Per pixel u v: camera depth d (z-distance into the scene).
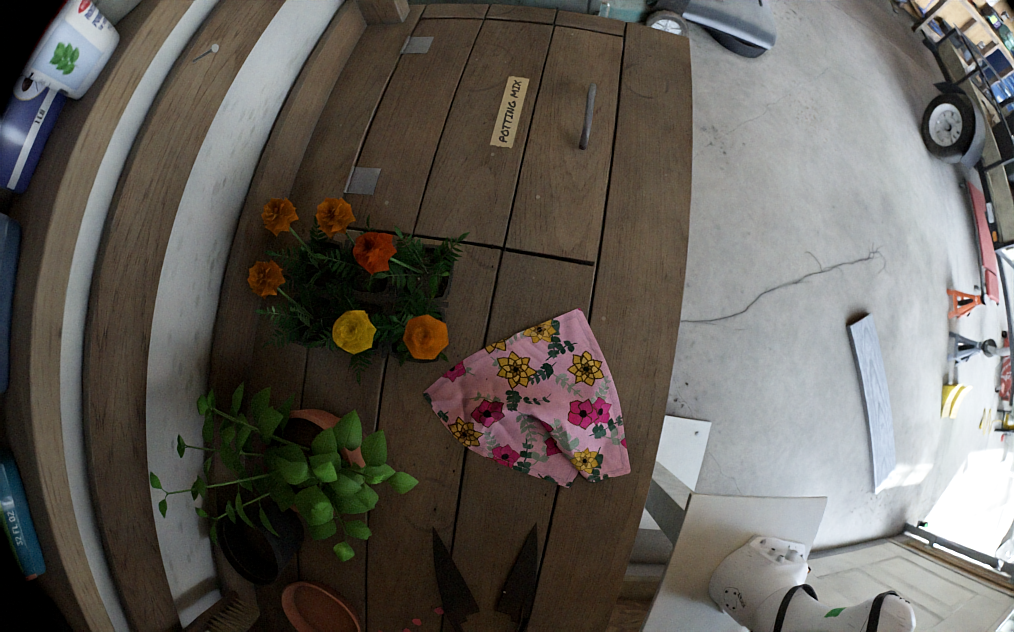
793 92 1.439
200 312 0.349
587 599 0.414
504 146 0.465
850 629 0.238
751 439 1.294
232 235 0.385
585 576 0.418
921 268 1.367
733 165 1.390
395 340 0.379
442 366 0.440
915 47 1.573
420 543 0.420
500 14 0.488
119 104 0.075
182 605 0.251
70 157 0.059
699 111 1.411
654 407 0.437
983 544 1.179
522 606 0.405
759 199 1.378
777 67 1.453
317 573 0.412
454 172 0.462
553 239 0.455
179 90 0.206
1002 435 1.203
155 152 0.208
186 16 0.177
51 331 0.065
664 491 0.935
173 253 0.288
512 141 0.466
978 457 1.264
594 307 0.447
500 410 0.410
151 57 0.081
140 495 0.219
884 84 1.484
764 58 1.456
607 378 0.438
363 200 0.458
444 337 0.312
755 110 1.420
